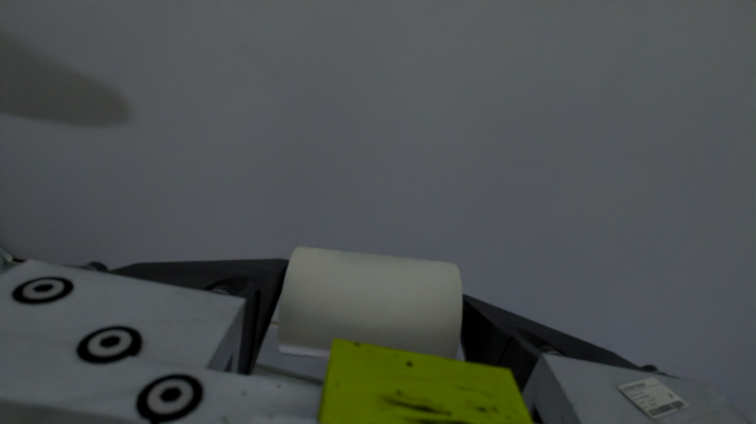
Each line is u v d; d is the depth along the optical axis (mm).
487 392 54
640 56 151
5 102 260
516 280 272
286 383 60
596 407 73
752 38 138
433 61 171
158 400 52
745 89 151
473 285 288
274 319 420
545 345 94
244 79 202
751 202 186
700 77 151
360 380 51
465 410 50
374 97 192
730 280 225
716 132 165
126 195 309
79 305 67
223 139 237
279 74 195
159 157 264
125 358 58
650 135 173
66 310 65
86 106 244
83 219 355
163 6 182
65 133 269
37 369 53
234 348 78
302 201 263
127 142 261
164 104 228
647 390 80
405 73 179
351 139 214
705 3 134
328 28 172
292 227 288
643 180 190
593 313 279
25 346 56
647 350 297
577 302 274
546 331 114
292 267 124
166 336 65
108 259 407
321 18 169
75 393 51
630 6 140
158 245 358
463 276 283
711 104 158
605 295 261
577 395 74
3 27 214
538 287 272
